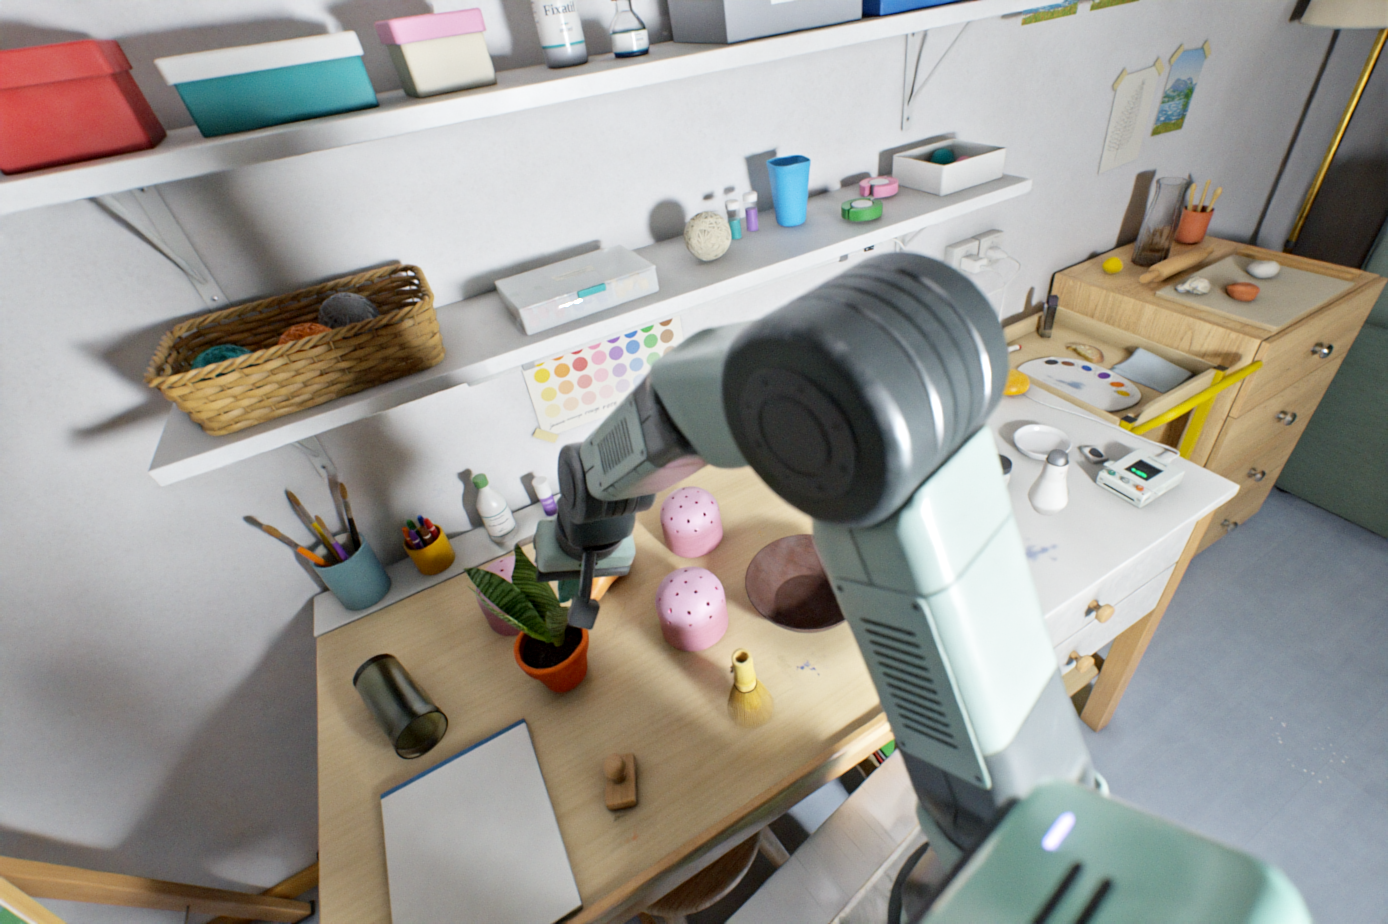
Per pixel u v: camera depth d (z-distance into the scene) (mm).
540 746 795
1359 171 2258
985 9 884
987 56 1206
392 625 982
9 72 510
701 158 1025
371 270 870
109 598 909
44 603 871
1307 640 1586
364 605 1009
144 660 977
